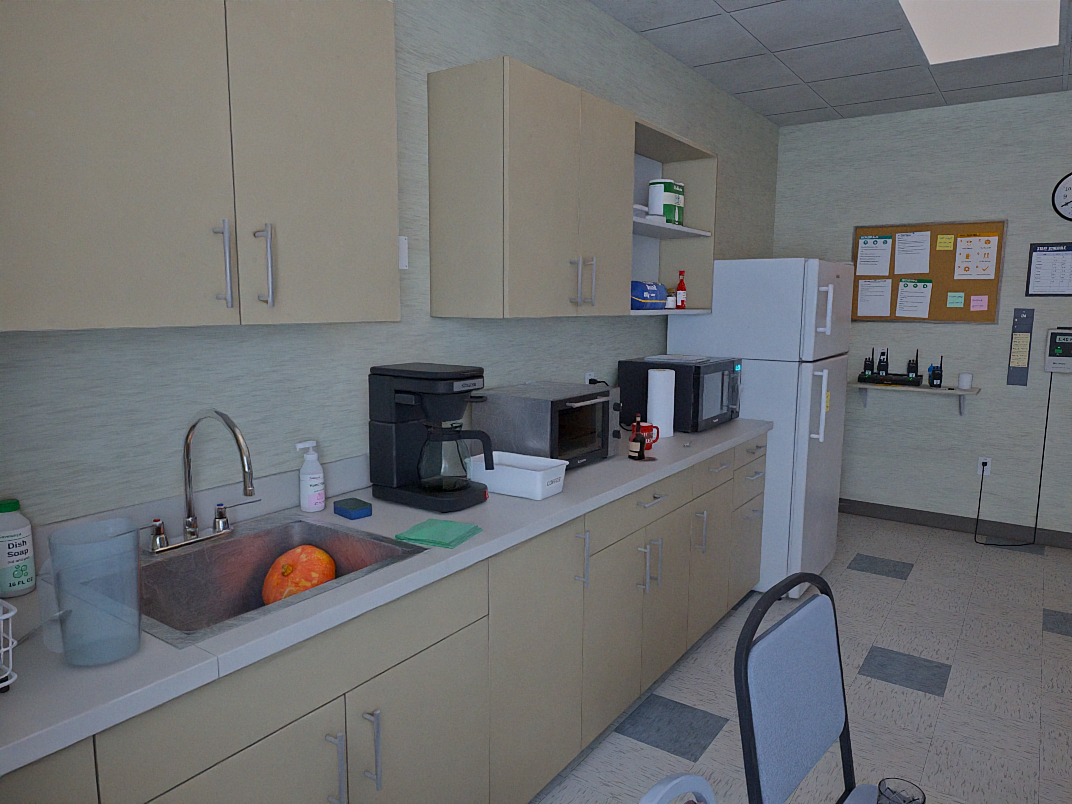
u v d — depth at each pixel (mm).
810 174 5072
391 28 1751
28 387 1470
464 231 2284
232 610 1730
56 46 1179
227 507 1753
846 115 4841
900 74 3963
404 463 2047
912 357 4836
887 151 4787
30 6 1145
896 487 4979
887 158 4791
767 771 1301
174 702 1139
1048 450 4468
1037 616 3492
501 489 2148
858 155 4887
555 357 3046
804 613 1469
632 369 3264
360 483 2192
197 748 1178
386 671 1520
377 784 1469
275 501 1951
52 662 1143
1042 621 3438
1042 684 2868
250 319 1508
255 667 1255
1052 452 4457
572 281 2508
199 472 1788
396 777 1572
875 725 2581
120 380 1616
